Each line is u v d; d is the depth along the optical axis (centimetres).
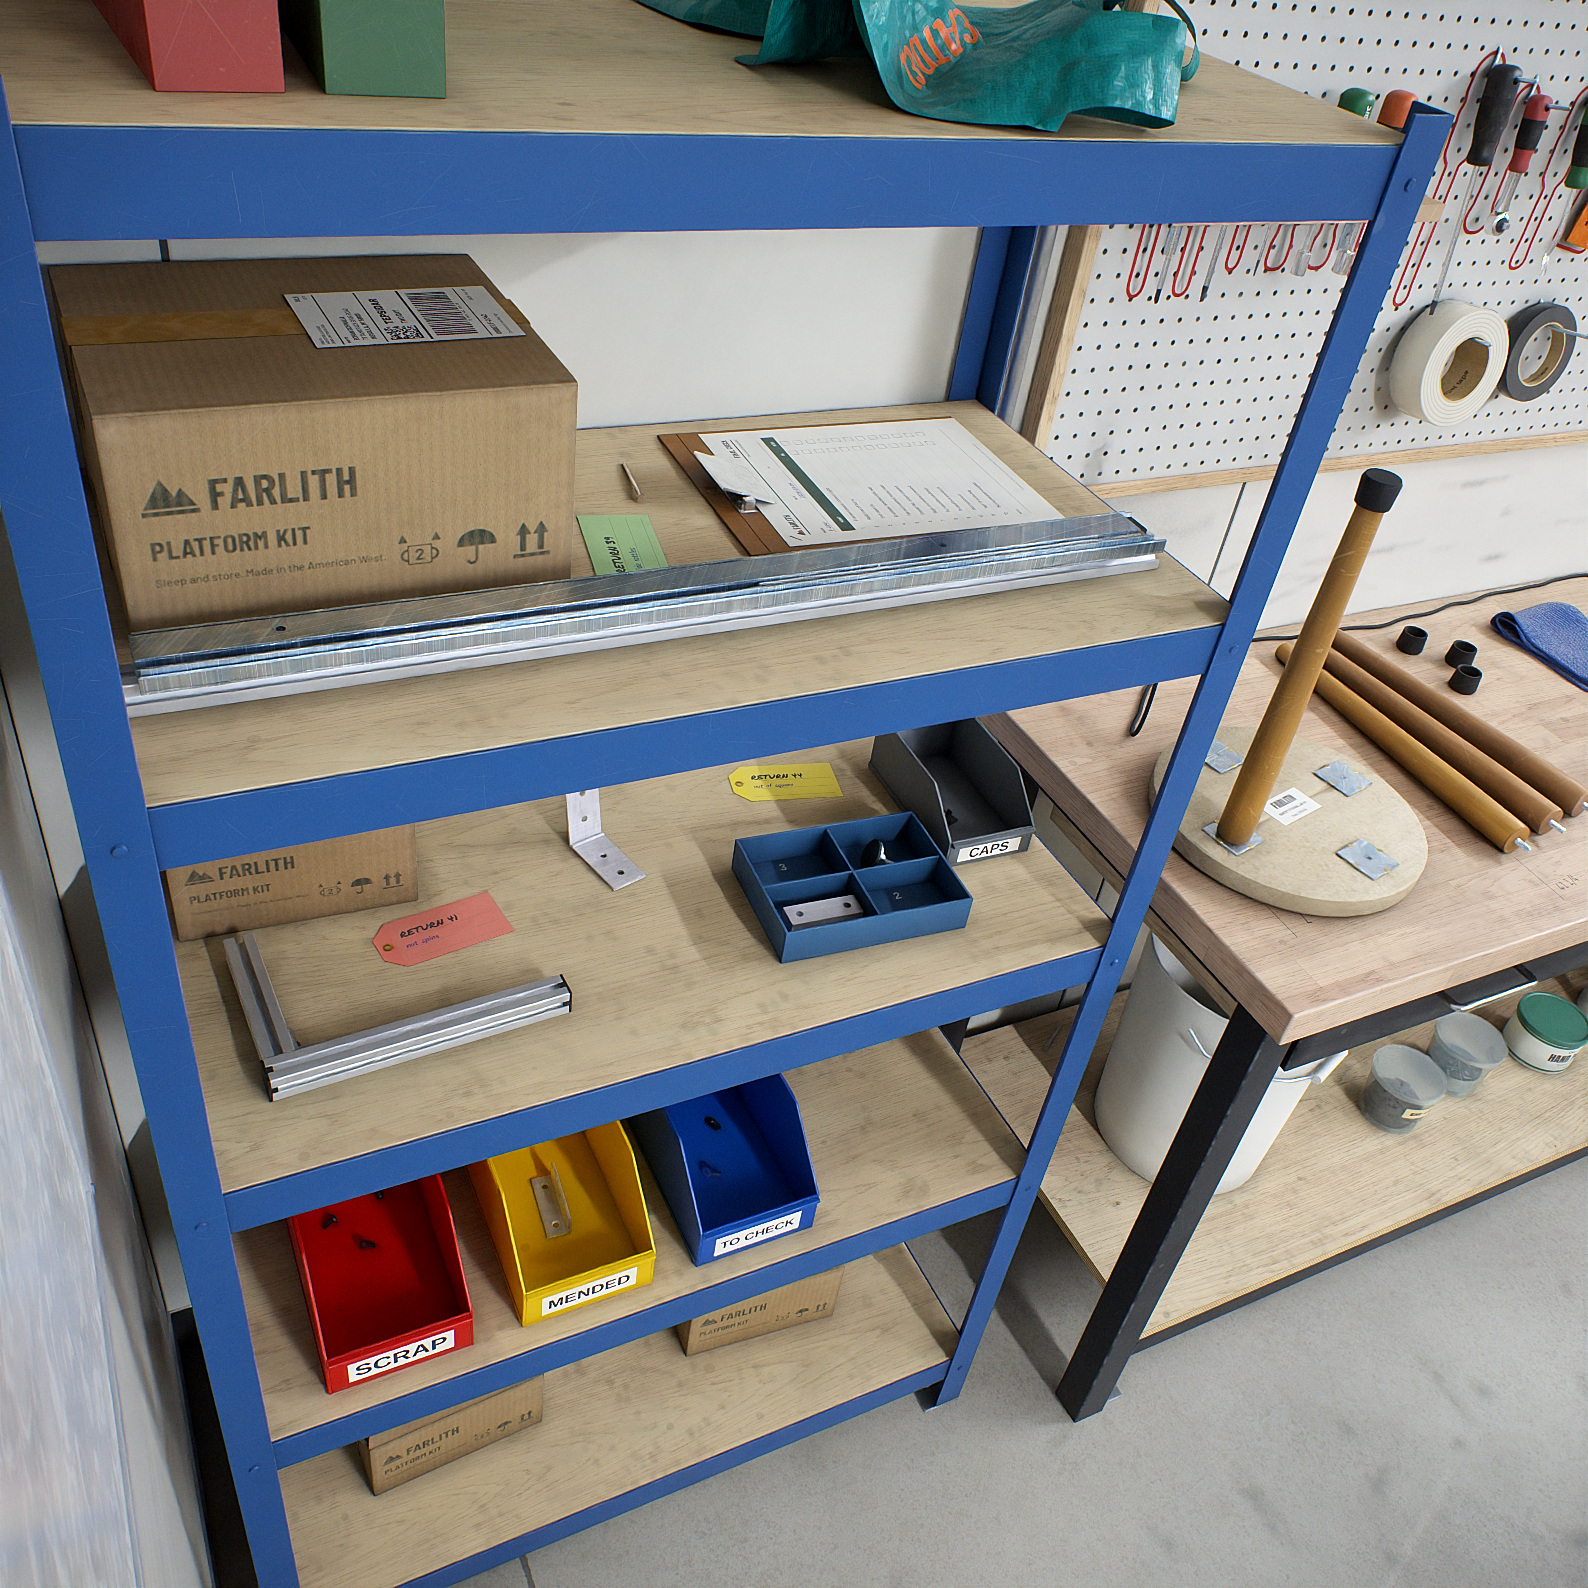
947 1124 170.9
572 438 101.9
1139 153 86.9
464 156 69.7
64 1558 49.6
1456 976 150.1
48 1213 65.7
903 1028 135.3
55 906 132.8
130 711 90.2
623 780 99.7
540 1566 174.9
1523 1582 189.6
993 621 114.5
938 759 163.2
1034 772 170.3
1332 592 134.6
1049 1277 216.8
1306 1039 154.0
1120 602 119.8
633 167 73.7
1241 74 108.2
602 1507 170.6
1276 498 111.7
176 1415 159.6
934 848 145.3
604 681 100.7
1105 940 143.4
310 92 70.5
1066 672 113.9
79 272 102.8
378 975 126.9
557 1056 122.4
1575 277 179.2
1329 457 179.4
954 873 142.2
